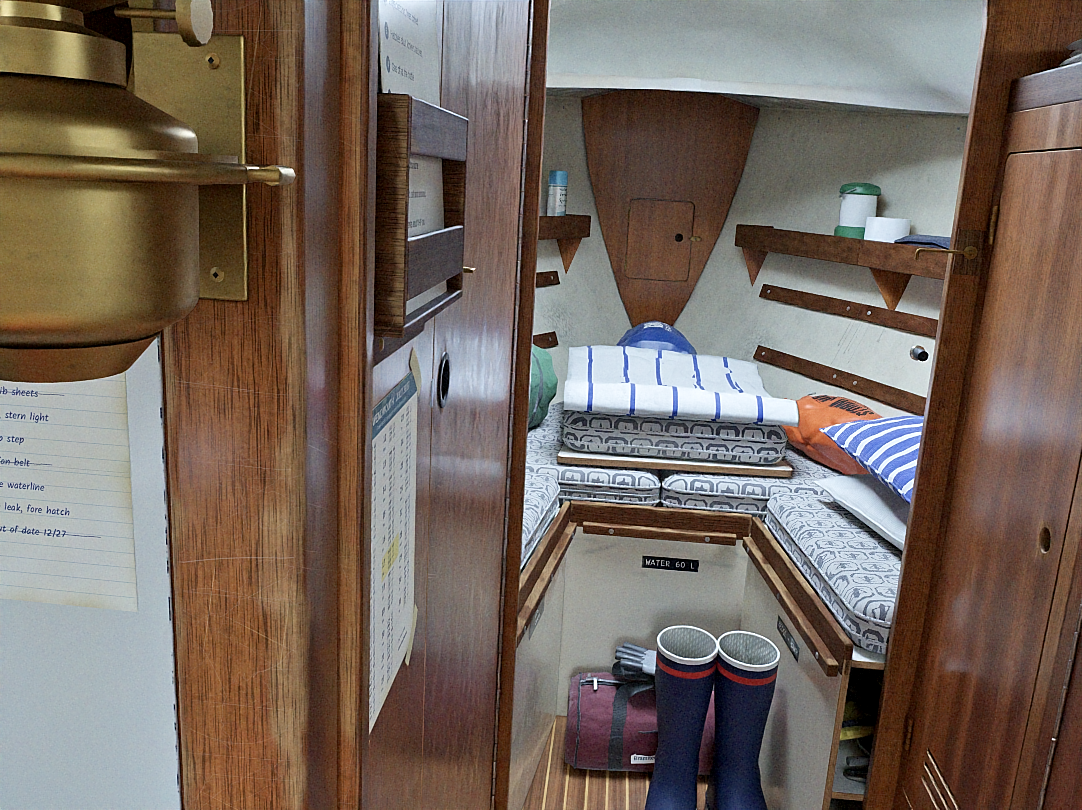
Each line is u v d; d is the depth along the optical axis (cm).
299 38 35.3
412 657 71.7
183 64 35.1
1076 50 112.8
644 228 305.3
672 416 199.3
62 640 48.4
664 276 308.2
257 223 36.7
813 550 164.7
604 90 294.3
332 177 40.2
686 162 299.4
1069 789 92.3
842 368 243.0
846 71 205.6
